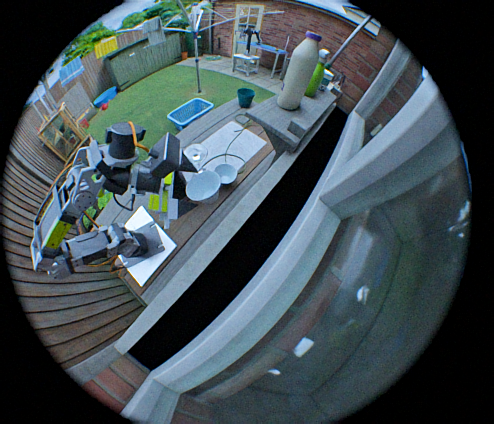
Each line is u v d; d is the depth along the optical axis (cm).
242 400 30.8
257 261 27.0
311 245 22.5
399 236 84.7
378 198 14.4
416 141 5.1
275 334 22.6
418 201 50.6
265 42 191.5
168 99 196.2
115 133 15.3
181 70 241.4
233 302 23.1
